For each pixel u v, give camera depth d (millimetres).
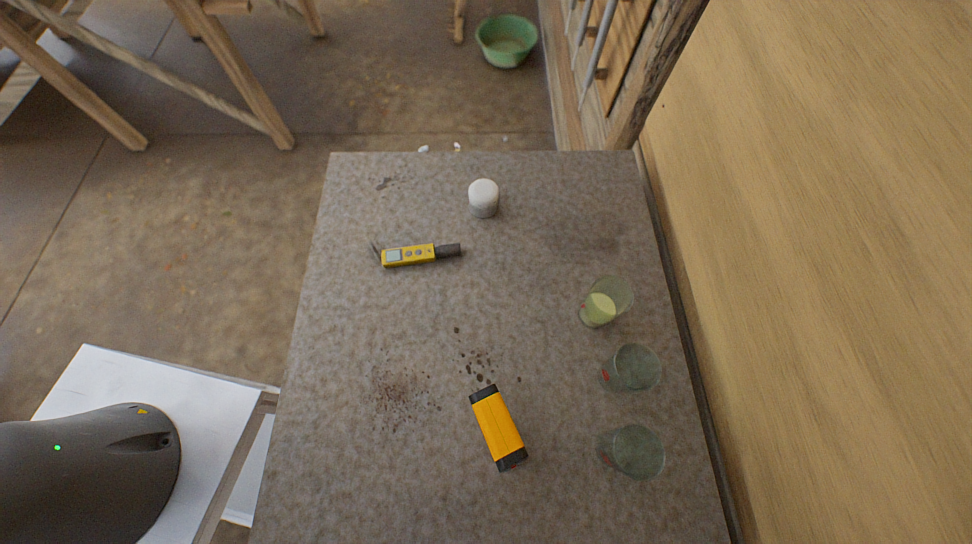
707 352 649
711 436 639
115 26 2308
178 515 583
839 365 396
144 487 560
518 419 595
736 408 553
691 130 663
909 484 332
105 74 2118
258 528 533
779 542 476
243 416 646
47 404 655
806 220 434
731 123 560
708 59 613
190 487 600
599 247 731
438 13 2362
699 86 639
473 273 707
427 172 812
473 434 586
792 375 455
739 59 542
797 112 445
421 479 559
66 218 1697
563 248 730
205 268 1586
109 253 1618
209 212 1710
